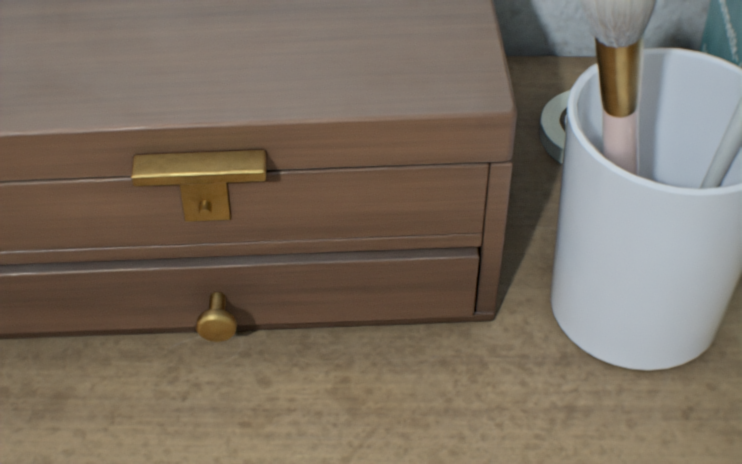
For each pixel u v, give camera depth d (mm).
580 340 455
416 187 416
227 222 427
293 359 460
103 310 455
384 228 430
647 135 453
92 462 431
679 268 404
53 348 468
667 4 573
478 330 467
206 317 436
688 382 446
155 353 465
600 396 444
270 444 434
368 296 452
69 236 430
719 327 451
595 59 578
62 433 440
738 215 389
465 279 446
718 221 388
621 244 405
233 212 423
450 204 422
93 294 448
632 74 358
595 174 395
